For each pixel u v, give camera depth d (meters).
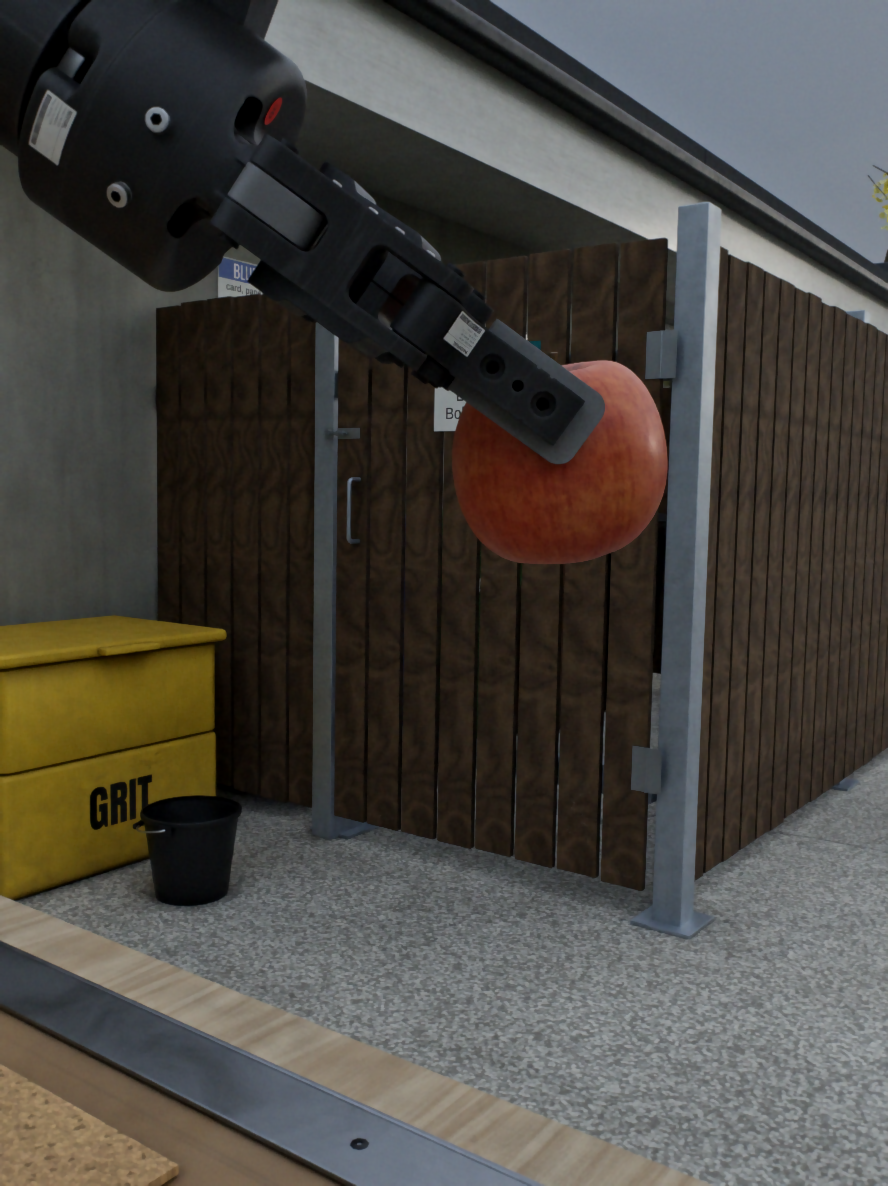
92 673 2.583
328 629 2.903
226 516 3.147
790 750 2.989
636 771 2.387
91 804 2.606
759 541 2.680
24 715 2.443
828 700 3.249
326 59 3.014
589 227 4.531
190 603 3.263
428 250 0.261
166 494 3.296
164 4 0.279
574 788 2.485
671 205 4.848
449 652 2.671
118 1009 0.482
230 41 0.283
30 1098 0.408
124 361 3.213
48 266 2.989
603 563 2.405
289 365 2.975
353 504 2.823
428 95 3.391
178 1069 0.433
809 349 2.888
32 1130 0.388
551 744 2.514
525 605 2.532
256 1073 0.431
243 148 0.276
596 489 0.295
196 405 3.192
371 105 3.178
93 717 2.594
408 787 2.775
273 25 2.846
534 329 2.471
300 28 2.925
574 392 0.282
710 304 2.274
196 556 3.234
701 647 2.361
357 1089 0.881
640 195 4.599
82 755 2.576
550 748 2.516
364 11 3.126
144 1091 0.422
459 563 2.636
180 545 3.284
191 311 3.179
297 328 2.936
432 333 0.257
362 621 2.830
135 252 0.295
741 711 2.660
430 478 2.671
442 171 3.786
